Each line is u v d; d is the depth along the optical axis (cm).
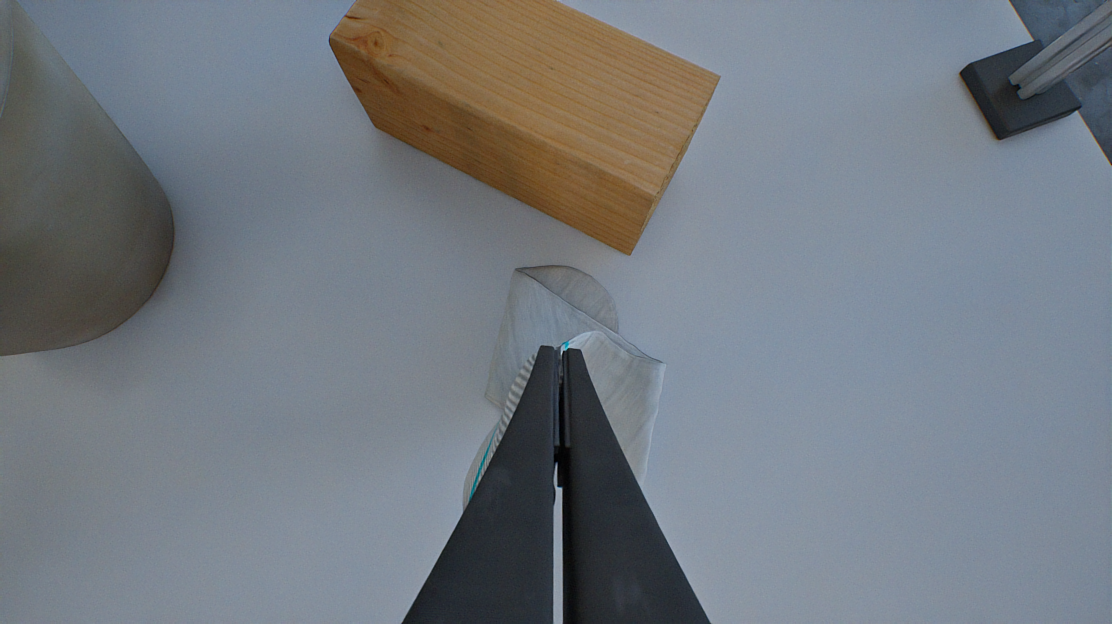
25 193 22.8
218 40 39.8
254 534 33.1
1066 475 34.0
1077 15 132.3
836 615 32.4
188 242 36.7
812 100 39.1
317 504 33.4
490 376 34.0
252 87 39.0
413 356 35.3
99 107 29.5
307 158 38.0
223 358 35.2
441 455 34.1
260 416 34.5
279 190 37.5
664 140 28.5
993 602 32.5
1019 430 34.6
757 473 33.9
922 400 34.9
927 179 37.9
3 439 34.1
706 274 36.5
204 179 37.6
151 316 35.7
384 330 35.6
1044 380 35.2
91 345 35.3
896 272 36.6
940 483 33.9
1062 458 34.2
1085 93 128.1
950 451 34.3
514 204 37.4
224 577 32.6
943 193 37.7
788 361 35.3
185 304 35.9
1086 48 33.2
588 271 36.5
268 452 34.0
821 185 37.8
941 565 32.9
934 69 39.6
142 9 40.3
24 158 22.3
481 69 29.4
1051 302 36.2
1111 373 35.3
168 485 33.6
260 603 32.3
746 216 37.3
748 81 39.4
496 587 8.4
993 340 35.7
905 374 35.2
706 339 35.6
